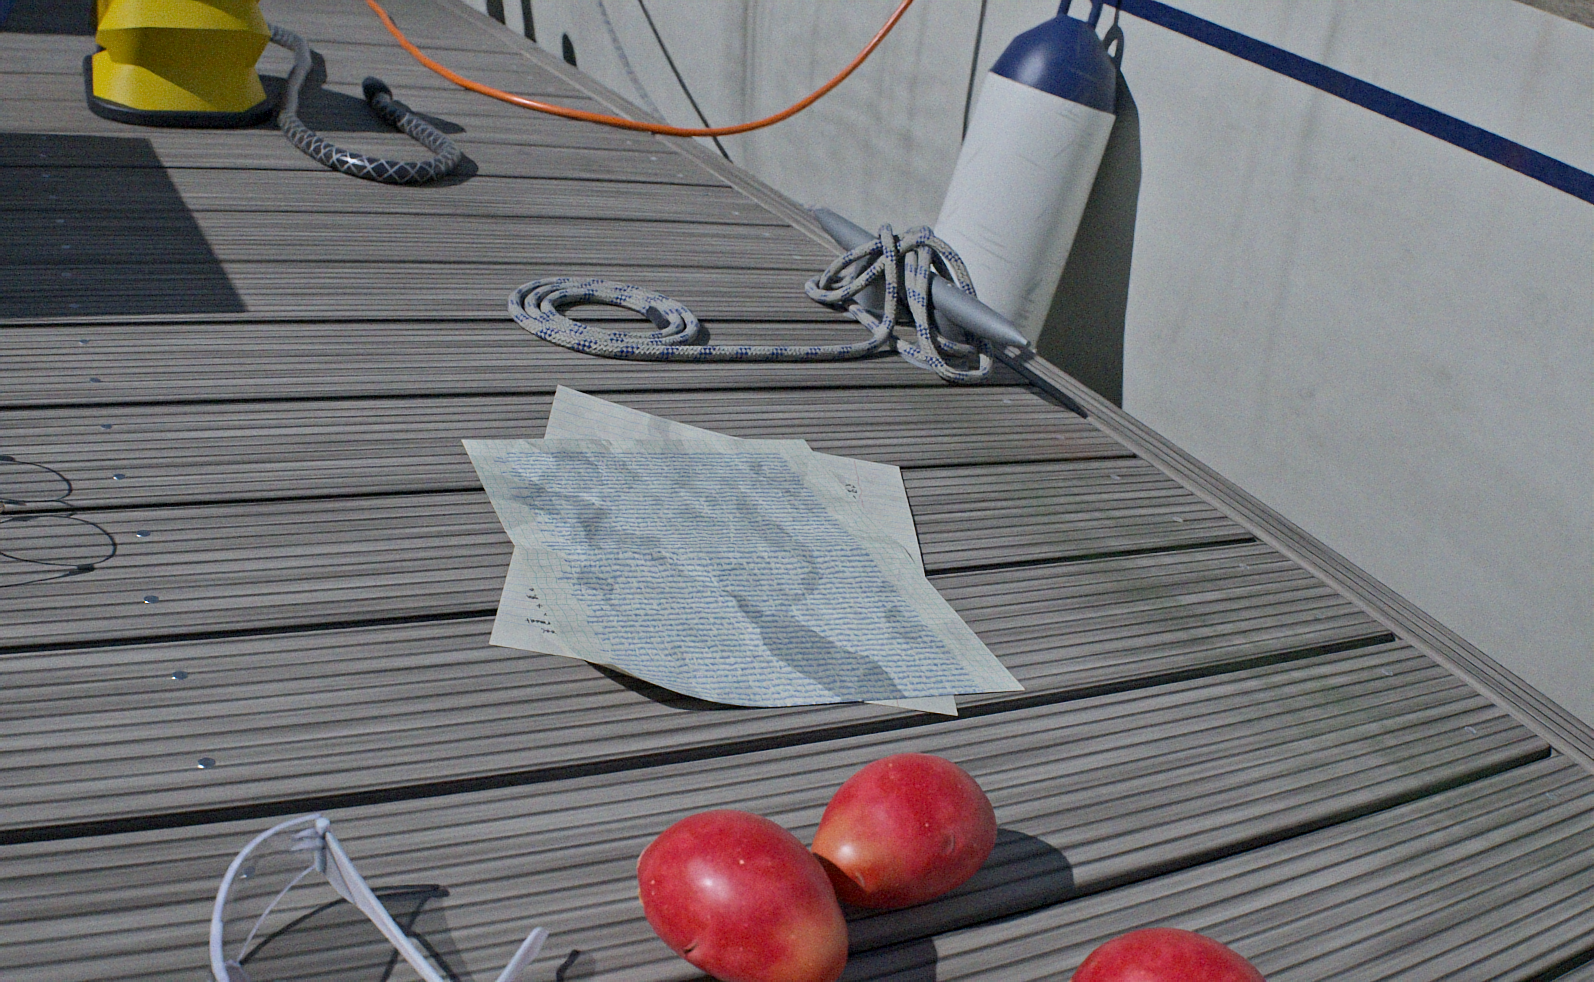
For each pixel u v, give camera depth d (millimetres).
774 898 492
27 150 1243
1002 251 1622
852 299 1223
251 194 1234
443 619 709
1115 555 918
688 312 1129
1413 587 1497
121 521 717
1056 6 1699
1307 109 1453
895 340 1167
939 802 552
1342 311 1467
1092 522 946
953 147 1891
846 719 688
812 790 634
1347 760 735
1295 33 1449
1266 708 769
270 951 485
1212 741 729
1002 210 1611
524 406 941
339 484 800
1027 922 579
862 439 998
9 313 917
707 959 495
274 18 1980
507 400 944
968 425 1059
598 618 725
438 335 1020
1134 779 686
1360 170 1418
